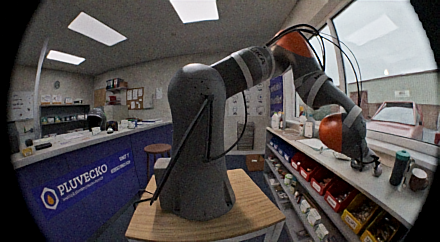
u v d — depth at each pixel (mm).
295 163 971
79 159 564
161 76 3147
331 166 491
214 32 2095
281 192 1362
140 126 1483
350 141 260
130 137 1290
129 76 3206
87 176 608
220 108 305
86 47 1461
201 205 298
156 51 2653
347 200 371
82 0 429
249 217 301
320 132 351
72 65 1822
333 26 767
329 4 616
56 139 456
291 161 1061
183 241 209
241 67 367
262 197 393
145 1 1030
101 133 915
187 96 269
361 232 179
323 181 700
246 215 311
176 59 3093
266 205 348
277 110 2333
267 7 1331
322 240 387
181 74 282
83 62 1990
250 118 3093
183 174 313
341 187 511
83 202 468
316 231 467
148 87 3190
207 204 303
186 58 3077
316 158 625
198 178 311
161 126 2065
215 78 298
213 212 302
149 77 3169
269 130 1684
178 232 235
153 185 442
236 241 247
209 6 1352
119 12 1039
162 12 1351
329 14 731
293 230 744
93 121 1010
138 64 3164
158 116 3226
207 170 319
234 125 3127
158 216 280
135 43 2059
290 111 1954
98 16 891
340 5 538
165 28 1786
